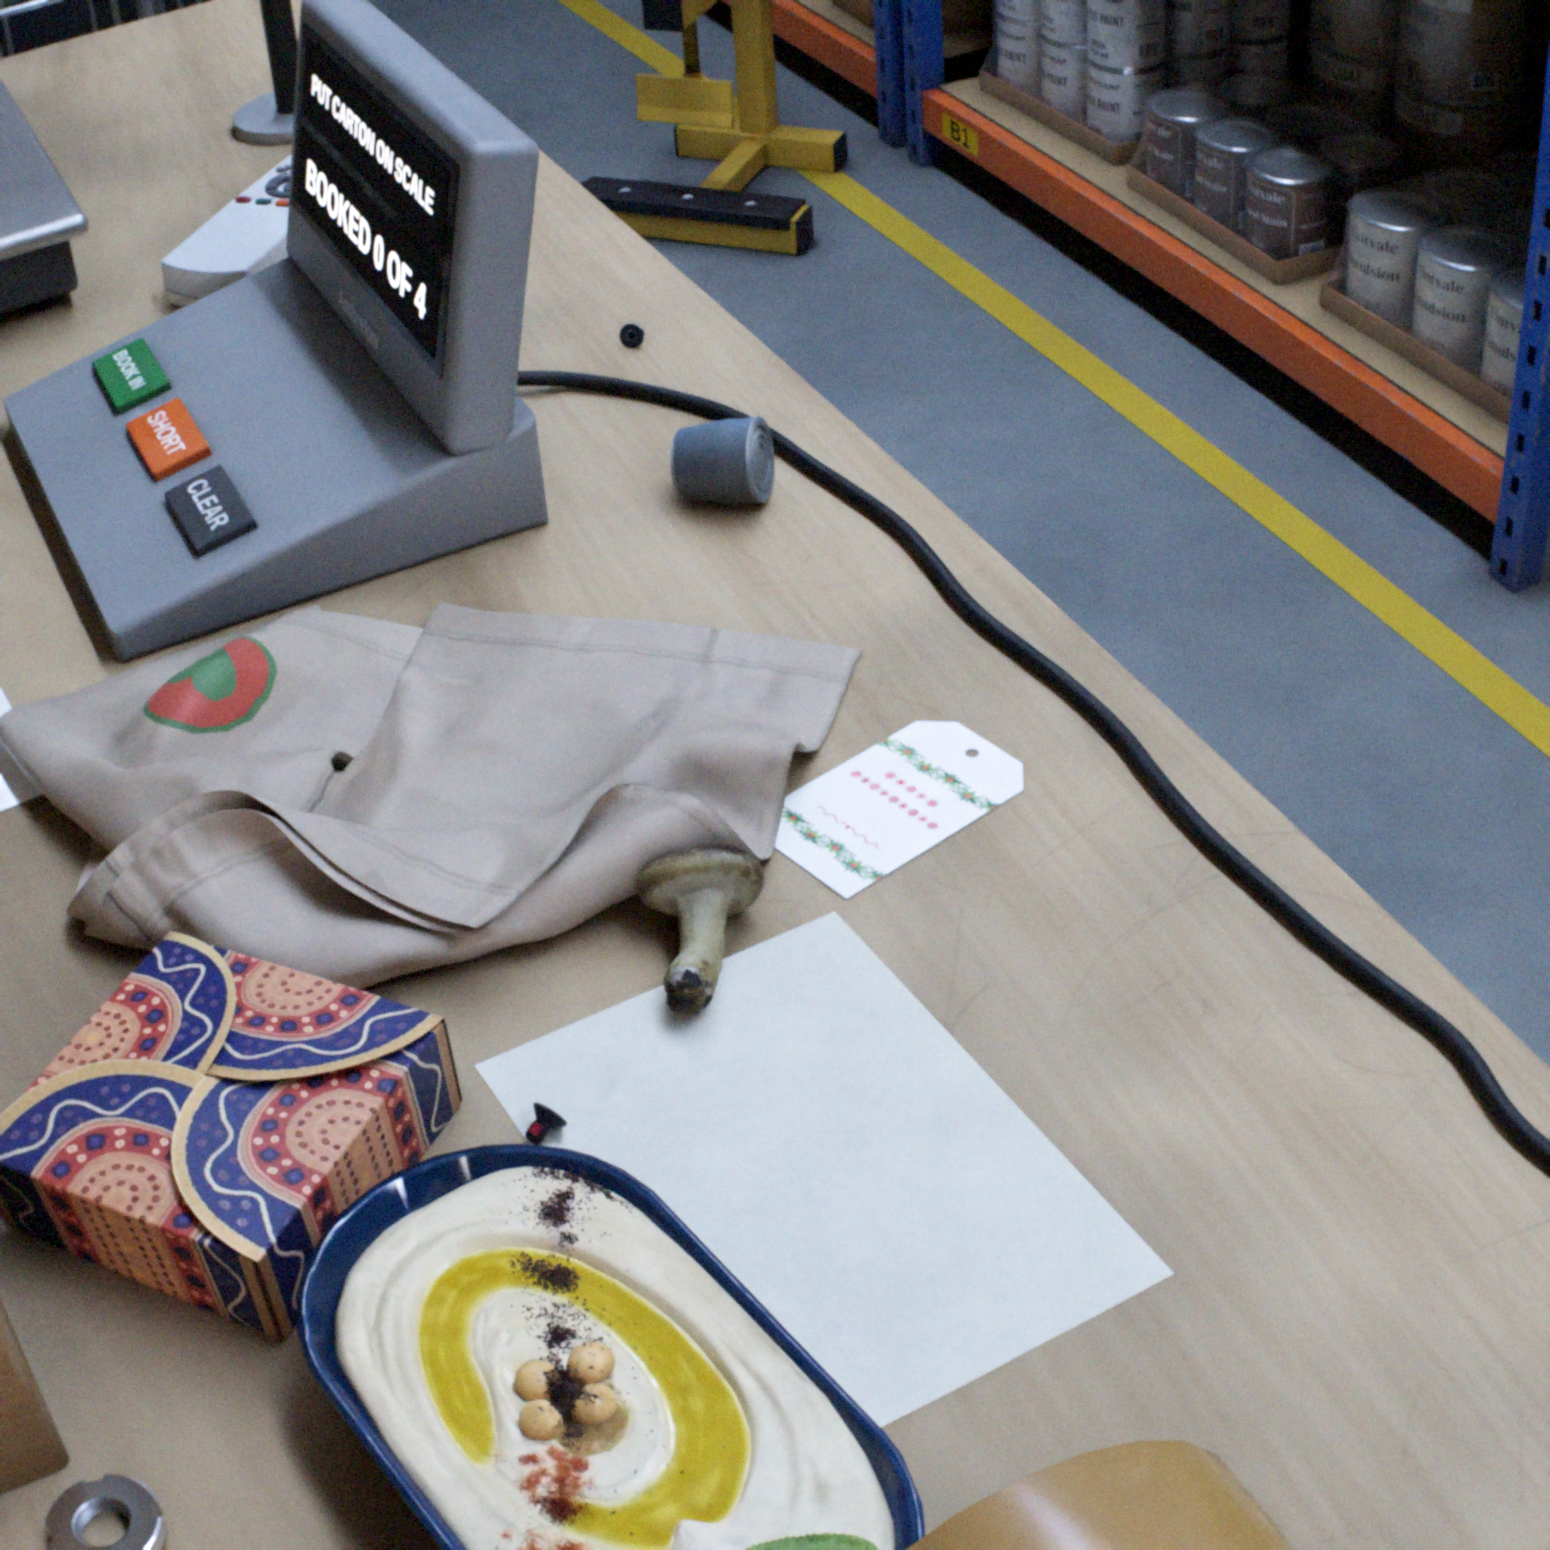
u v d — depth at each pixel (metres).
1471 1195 0.645
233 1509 0.588
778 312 2.873
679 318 1.074
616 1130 0.688
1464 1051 0.681
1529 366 2.182
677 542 0.928
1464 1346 0.604
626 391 1.017
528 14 3.763
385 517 0.905
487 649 0.874
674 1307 0.598
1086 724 0.823
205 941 0.733
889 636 0.871
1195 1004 0.713
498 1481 0.560
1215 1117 0.677
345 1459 0.600
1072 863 0.767
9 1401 0.574
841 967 0.736
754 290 2.923
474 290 0.867
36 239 1.091
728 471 0.925
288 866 0.754
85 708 0.859
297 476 0.923
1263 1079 0.687
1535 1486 0.566
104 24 3.853
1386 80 2.750
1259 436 2.589
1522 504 2.266
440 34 3.720
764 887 0.767
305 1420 0.610
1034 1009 0.716
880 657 0.861
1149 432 2.605
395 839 0.757
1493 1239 0.632
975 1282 0.635
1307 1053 0.694
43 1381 0.622
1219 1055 0.696
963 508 2.504
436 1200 0.637
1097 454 2.575
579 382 1.023
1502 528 2.309
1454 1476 0.572
